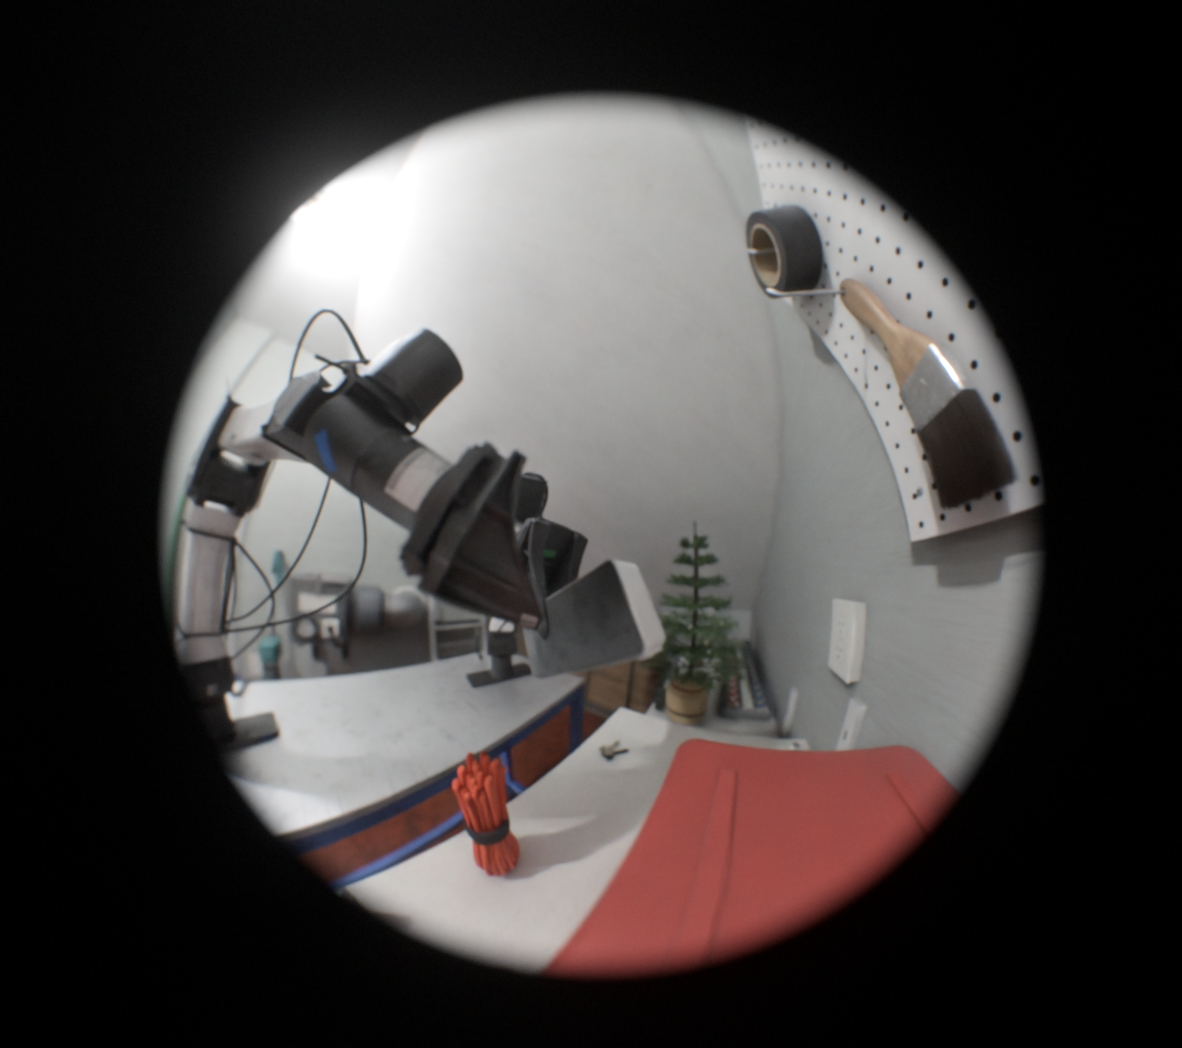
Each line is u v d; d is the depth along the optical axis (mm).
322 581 464
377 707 208
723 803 54
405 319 389
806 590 351
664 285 268
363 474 73
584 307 348
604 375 478
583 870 63
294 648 371
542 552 216
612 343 406
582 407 570
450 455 933
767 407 386
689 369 399
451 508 122
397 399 84
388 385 73
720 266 198
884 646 102
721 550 813
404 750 154
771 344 278
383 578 903
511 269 281
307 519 524
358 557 781
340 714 143
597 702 1379
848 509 193
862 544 164
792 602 436
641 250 217
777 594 585
